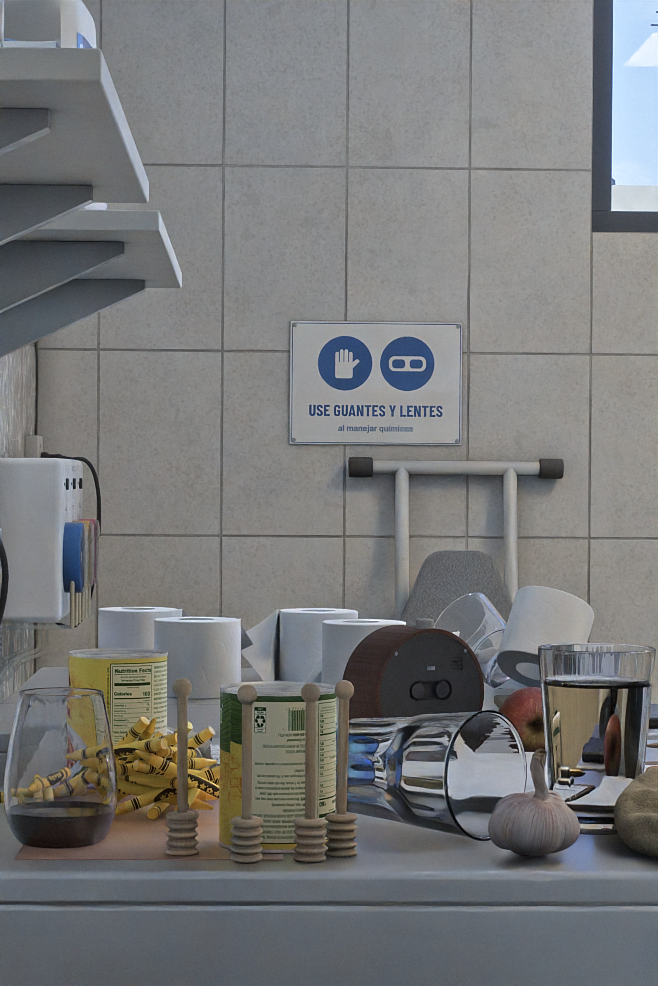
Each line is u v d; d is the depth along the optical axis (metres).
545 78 3.700
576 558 3.709
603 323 3.706
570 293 3.705
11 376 3.303
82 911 1.369
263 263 3.687
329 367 3.688
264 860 1.414
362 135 3.691
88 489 3.681
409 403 3.693
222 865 1.395
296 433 3.688
